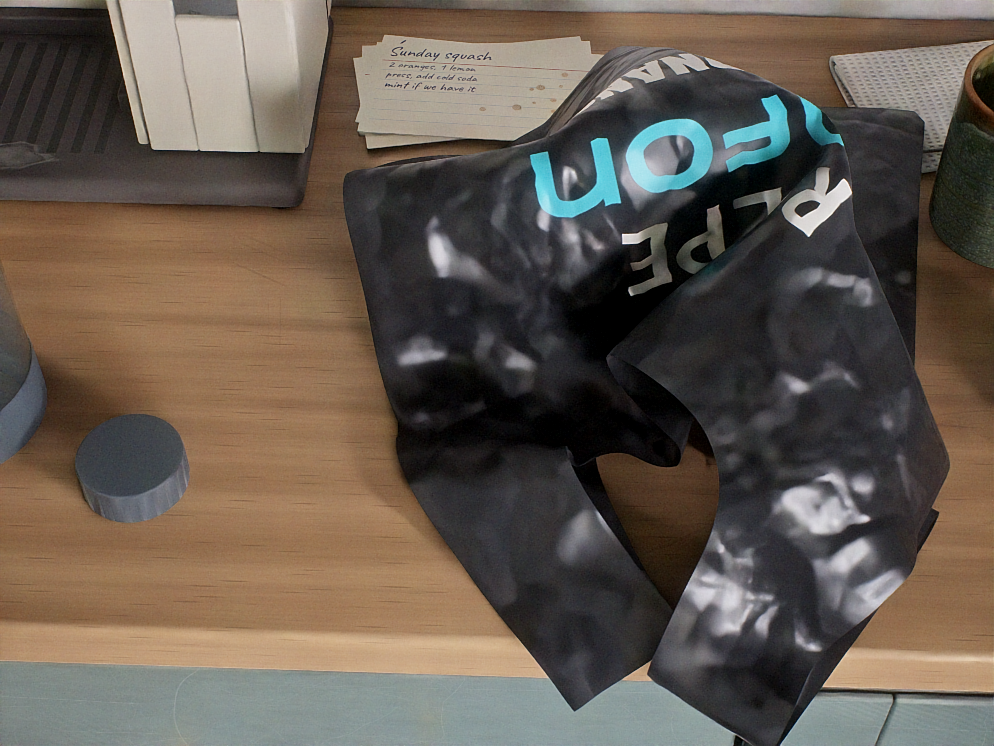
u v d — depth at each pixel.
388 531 0.635
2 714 0.665
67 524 0.637
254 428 0.671
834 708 0.626
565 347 0.677
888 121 0.785
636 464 0.659
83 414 0.676
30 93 0.794
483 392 0.682
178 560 0.626
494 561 0.618
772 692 0.582
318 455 0.662
